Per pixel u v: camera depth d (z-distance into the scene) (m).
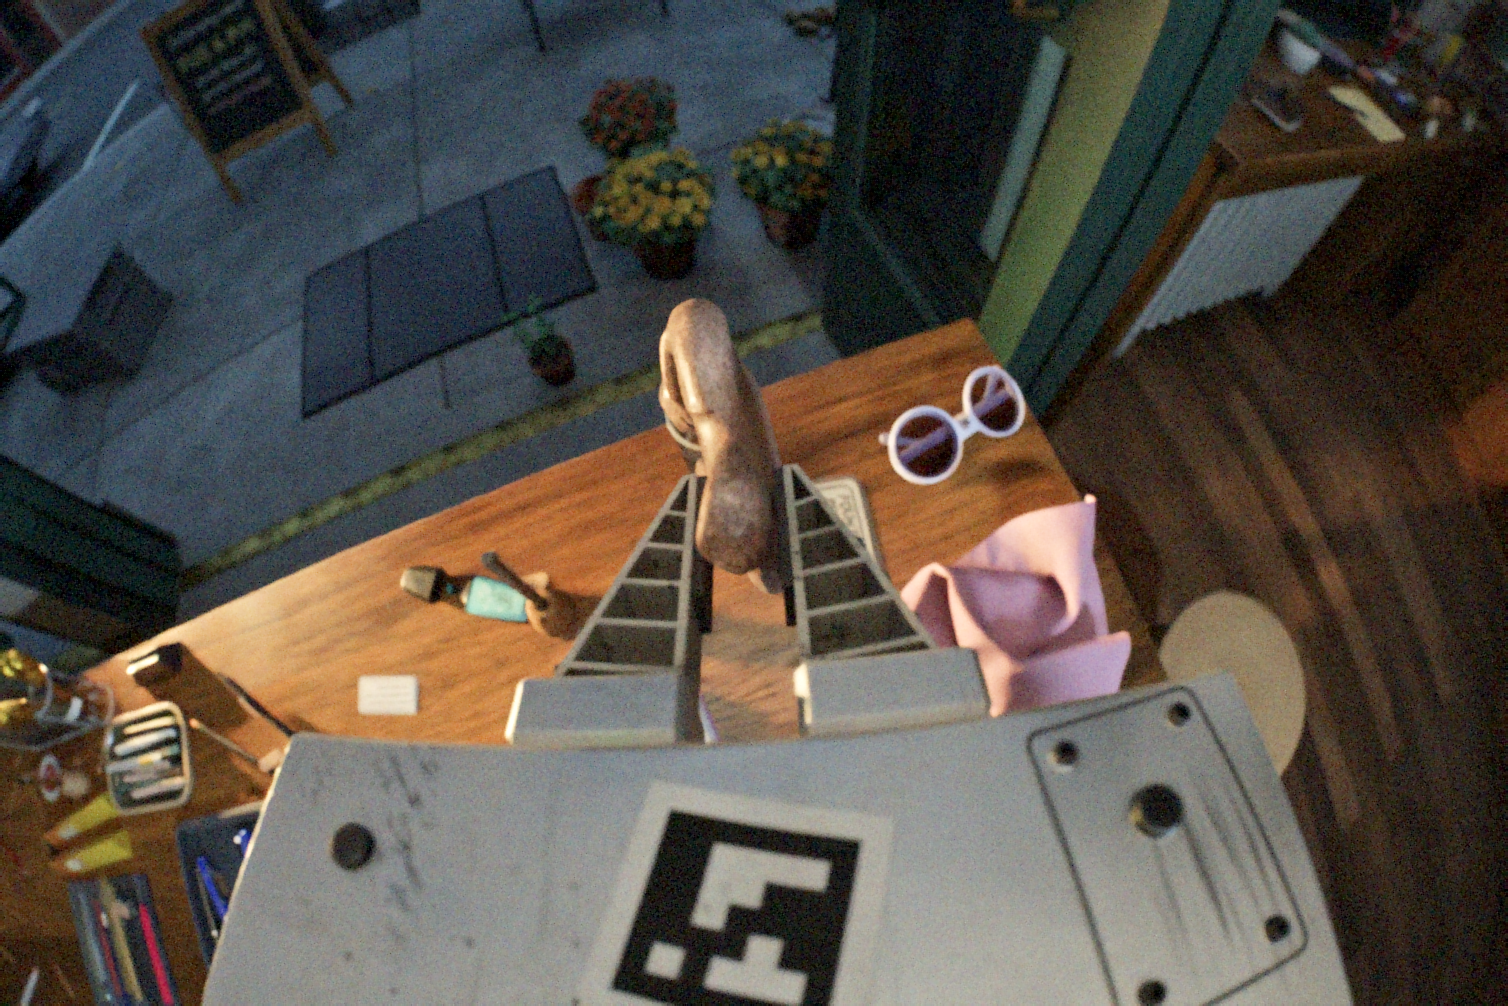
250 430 1.585
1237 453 1.260
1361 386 1.280
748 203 1.672
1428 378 1.207
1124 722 0.061
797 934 0.052
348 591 0.535
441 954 0.053
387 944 0.054
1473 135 0.592
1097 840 0.052
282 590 0.543
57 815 0.466
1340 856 0.864
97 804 0.447
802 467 0.535
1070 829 0.054
